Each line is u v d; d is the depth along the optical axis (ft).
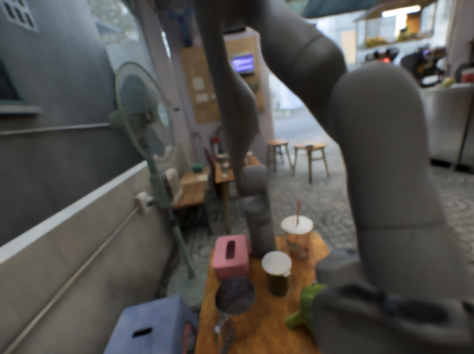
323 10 12.380
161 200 3.115
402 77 0.494
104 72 8.475
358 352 0.590
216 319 1.589
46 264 1.911
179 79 9.341
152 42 6.836
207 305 1.720
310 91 0.735
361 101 0.525
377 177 0.530
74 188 5.768
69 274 2.128
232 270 1.861
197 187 5.734
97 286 2.471
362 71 0.533
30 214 4.440
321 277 0.597
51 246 1.993
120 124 2.621
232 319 1.337
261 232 1.960
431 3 9.572
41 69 5.432
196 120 10.012
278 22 0.748
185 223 6.326
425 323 0.478
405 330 0.486
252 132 1.435
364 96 0.520
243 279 1.593
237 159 1.586
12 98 4.507
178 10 8.417
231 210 6.606
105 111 8.008
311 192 6.813
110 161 7.707
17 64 4.796
